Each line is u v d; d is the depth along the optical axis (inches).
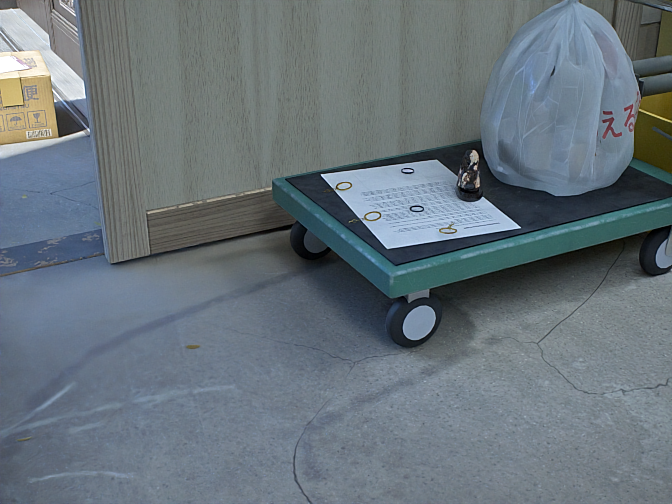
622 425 53.99
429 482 49.66
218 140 71.86
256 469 50.64
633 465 50.84
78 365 59.69
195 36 67.82
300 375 58.64
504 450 52.01
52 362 60.01
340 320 64.61
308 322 64.38
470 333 63.03
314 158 76.47
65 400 56.34
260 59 70.87
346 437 53.08
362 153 78.45
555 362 59.86
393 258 58.13
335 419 54.56
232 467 50.79
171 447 52.33
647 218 65.27
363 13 73.40
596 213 64.08
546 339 62.33
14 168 90.23
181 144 70.57
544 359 60.18
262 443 52.62
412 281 57.50
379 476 50.10
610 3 84.58
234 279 69.97
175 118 69.55
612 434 53.25
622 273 70.64
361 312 65.57
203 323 64.30
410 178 69.74
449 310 65.78
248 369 59.25
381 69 76.14
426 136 80.83
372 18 73.94
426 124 80.34
